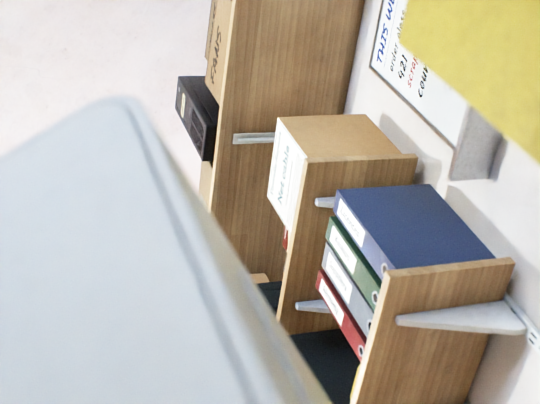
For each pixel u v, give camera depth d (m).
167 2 2.124
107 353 0.401
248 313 0.453
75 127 0.579
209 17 2.002
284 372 0.463
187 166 2.421
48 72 2.116
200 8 2.165
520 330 1.297
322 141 1.613
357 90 1.854
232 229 2.004
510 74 0.637
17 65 2.075
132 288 0.429
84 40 2.103
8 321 0.451
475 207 1.446
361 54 1.823
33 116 2.168
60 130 0.585
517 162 1.322
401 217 1.407
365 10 1.789
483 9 0.664
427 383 1.412
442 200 1.478
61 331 0.427
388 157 1.571
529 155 0.622
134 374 0.384
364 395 1.370
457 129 1.462
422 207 1.446
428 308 1.303
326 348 1.768
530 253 1.304
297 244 1.606
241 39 1.737
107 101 0.589
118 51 2.152
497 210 1.384
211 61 1.908
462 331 1.366
